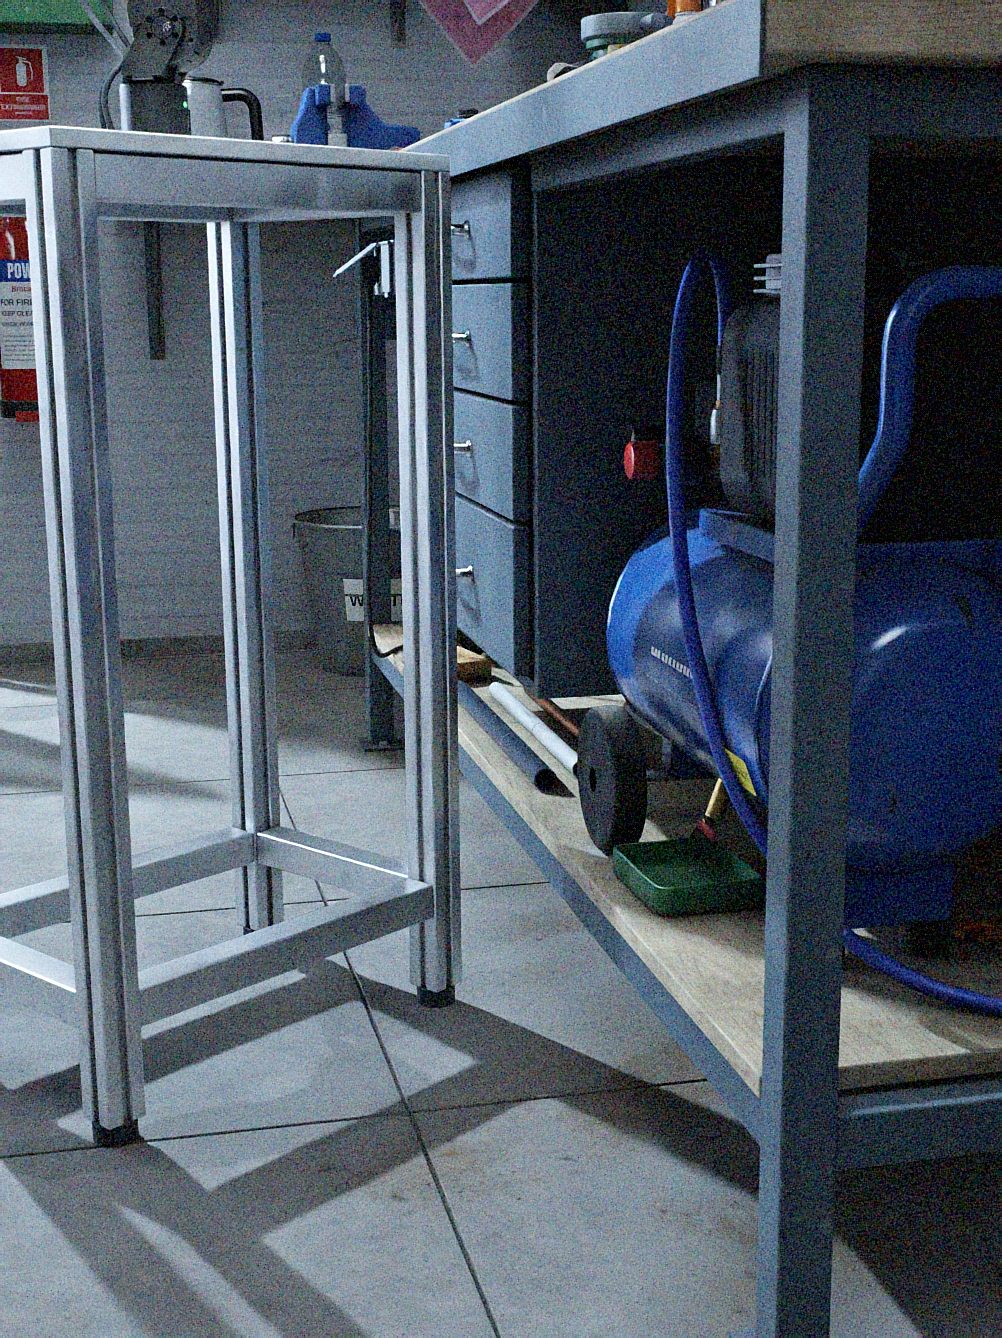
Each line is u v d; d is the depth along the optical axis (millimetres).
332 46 3527
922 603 1289
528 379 1777
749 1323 1293
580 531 1795
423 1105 1645
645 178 1736
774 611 1142
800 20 1002
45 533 3595
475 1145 1567
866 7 1009
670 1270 1364
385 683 2919
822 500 1096
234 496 1940
